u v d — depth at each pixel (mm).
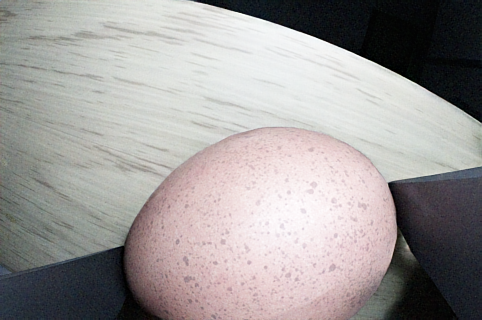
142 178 108
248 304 52
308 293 51
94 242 119
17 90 98
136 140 104
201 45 93
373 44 882
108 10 89
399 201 67
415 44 811
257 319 52
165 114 100
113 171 108
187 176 65
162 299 60
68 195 112
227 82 96
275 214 53
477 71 593
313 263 51
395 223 63
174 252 58
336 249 52
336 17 864
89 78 97
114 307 75
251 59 94
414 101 95
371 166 66
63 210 115
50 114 101
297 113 99
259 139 65
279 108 99
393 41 871
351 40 885
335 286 52
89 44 93
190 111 100
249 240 52
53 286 58
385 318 129
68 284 62
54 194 113
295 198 54
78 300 64
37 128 103
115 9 89
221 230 54
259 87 97
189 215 58
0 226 122
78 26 91
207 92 98
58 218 116
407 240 65
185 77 96
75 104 100
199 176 63
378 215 57
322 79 95
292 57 93
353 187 57
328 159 60
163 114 101
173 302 58
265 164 58
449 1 738
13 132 104
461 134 98
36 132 104
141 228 68
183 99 99
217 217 55
